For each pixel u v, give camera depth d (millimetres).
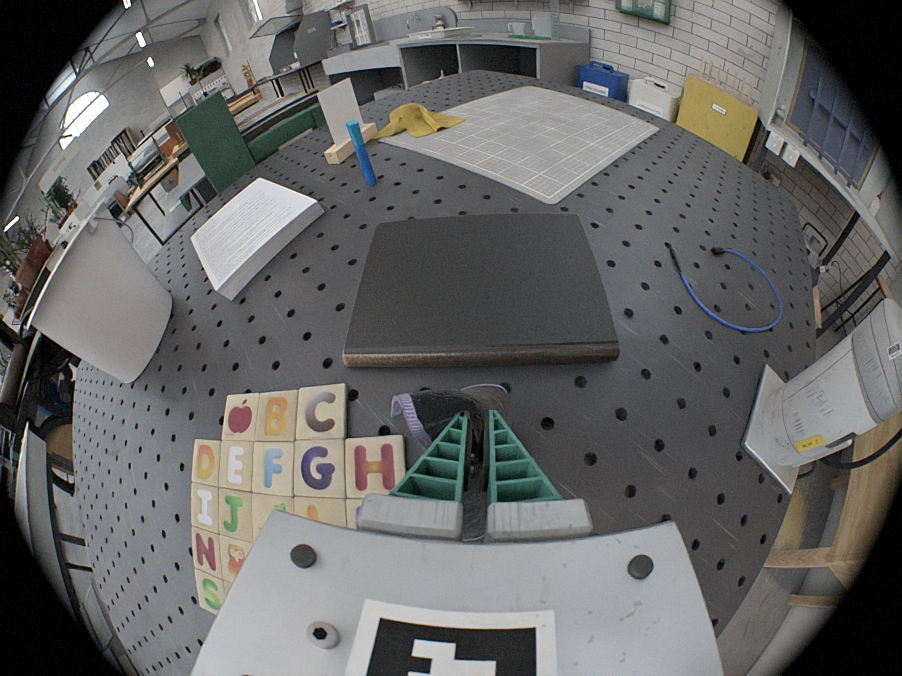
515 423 255
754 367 234
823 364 117
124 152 5336
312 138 689
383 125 639
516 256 318
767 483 167
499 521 67
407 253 340
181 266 477
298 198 438
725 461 196
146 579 161
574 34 1196
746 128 690
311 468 243
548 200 395
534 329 272
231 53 4388
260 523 216
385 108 729
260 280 392
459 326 283
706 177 429
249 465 248
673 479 203
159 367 343
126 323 289
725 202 385
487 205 404
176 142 1090
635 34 937
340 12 2032
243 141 647
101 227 210
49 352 905
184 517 222
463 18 1570
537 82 779
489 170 450
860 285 383
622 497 207
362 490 232
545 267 307
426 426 121
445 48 1762
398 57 1647
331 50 2440
